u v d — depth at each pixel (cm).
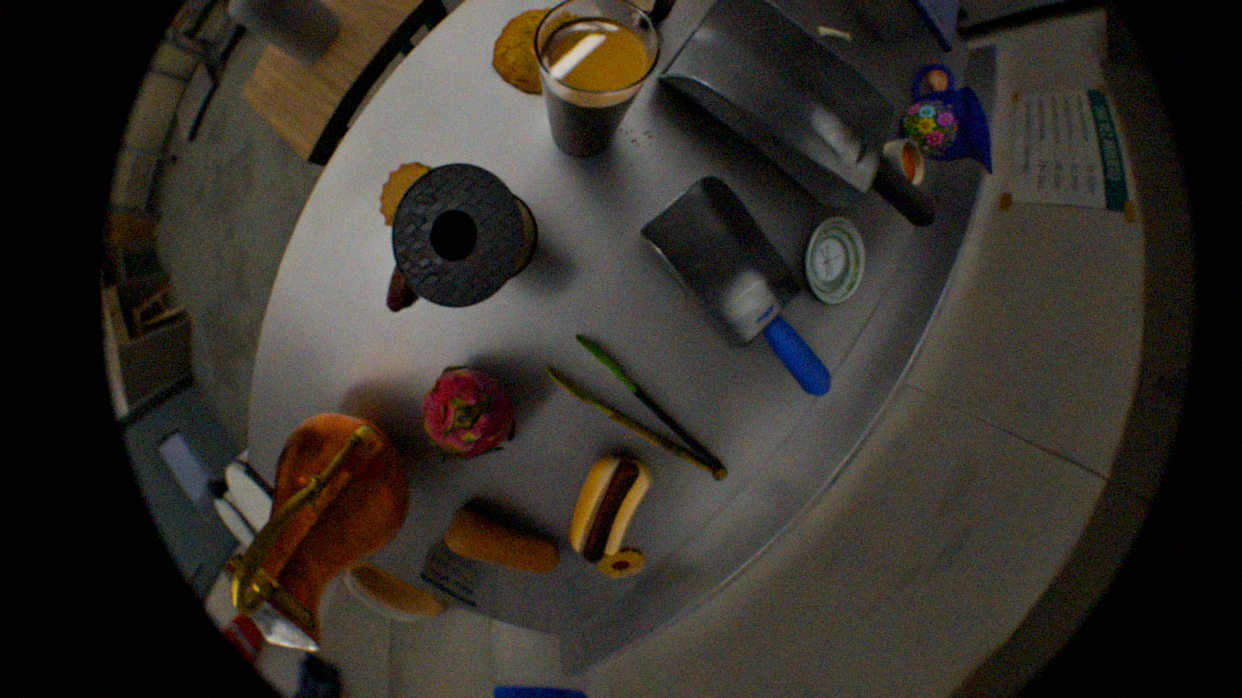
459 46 21.6
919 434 24.8
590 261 28.0
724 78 28.1
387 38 26.6
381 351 24.1
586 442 30.5
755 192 30.8
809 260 30.9
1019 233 23.4
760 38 26.1
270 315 19.5
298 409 21.5
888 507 22.5
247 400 77.2
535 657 35.1
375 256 22.9
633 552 33.7
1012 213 25.2
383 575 58.4
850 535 23.5
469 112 23.2
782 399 35.8
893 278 37.7
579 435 30.2
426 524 27.2
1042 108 21.3
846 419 31.9
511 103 24.0
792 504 29.9
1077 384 10.9
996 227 27.2
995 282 24.8
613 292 28.9
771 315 27.7
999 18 32.7
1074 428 9.5
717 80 28.0
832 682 11.4
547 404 28.9
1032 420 14.3
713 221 29.9
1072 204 15.8
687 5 26.0
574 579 33.4
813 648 16.1
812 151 31.8
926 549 16.2
